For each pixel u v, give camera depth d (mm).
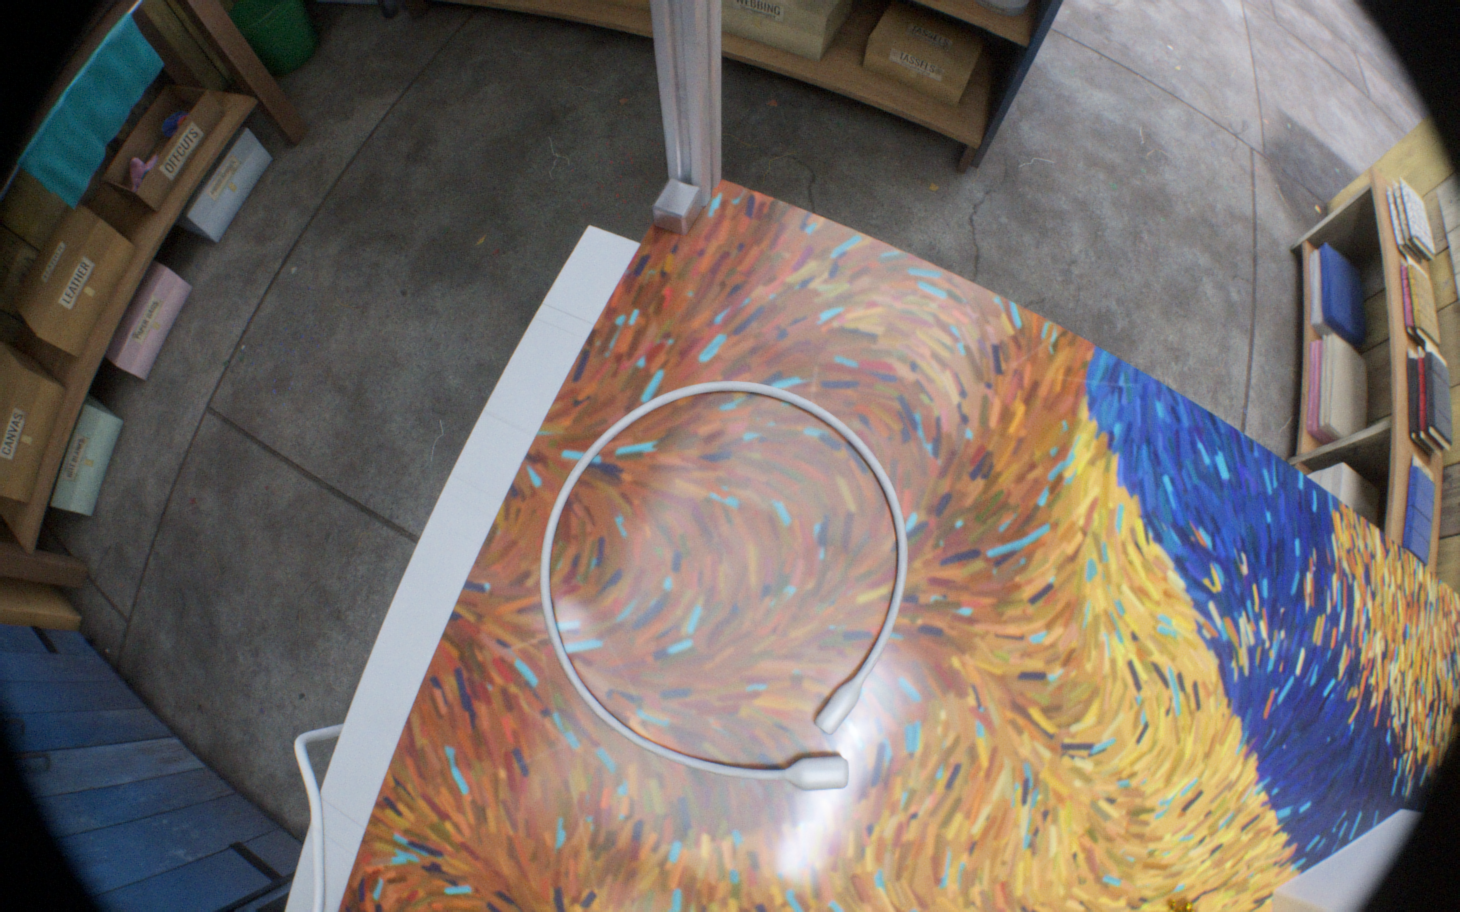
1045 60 1500
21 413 901
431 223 1353
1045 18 899
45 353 1058
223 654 1132
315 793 262
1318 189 1462
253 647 1140
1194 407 313
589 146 1397
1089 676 282
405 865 258
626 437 306
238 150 1279
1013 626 288
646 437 306
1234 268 1367
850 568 294
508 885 258
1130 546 296
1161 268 1356
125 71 746
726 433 306
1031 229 1365
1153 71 1521
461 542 297
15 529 956
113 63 705
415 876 256
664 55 233
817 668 284
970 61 1213
